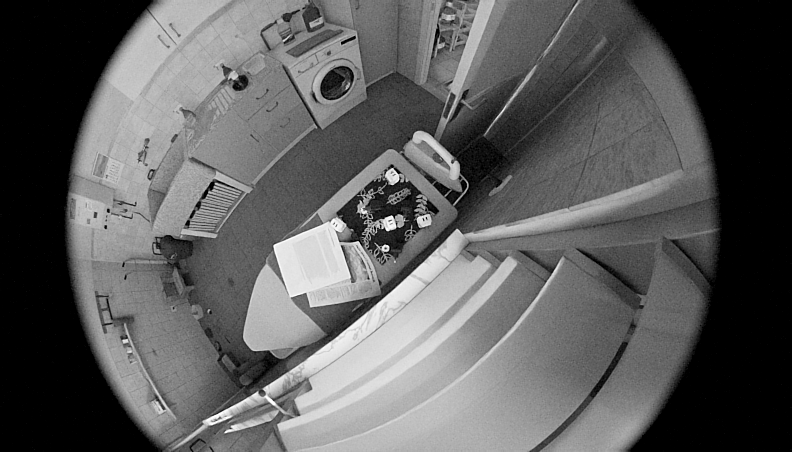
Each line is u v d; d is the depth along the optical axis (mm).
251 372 1028
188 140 726
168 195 695
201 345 1147
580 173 168
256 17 553
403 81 1780
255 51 840
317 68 1015
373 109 1712
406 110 1711
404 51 1437
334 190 1586
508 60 510
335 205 667
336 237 639
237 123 927
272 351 1132
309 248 642
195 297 1402
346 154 1635
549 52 532
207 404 597
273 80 887
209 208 1212
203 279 1444
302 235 647
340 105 1546
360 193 672
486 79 577
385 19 995
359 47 1169
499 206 429
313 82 1114
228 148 1011
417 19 971
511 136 1383
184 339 960
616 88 127
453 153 1427
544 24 306
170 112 569
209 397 696
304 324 602
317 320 605
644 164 54
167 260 1238
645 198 55
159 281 973
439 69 1826
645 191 54
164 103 461
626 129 88
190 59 412
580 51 356
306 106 1386
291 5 646
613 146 111
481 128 1355
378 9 857
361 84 1478
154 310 749
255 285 620
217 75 741
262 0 438
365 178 681
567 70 533
